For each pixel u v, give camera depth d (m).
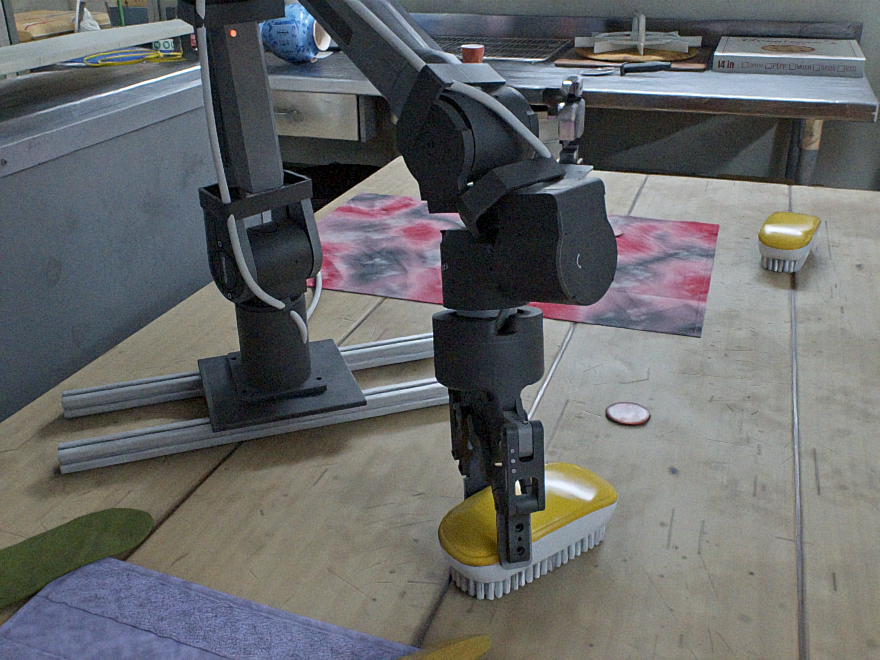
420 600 0.617
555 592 0.622
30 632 0.588
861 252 1.212
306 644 0.575
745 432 0.806
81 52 1.160
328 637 0.580
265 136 0.753
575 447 0.787
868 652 0.568
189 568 0.650
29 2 6.740
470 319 0.582
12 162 1.025
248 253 0.755
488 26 2.936
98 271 1.191
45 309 1.108
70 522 0.697
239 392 0.820
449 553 0.608
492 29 2.936
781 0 2.662
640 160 2.991
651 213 1.377
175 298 1.365
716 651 0.571
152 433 0.783
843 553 0.655
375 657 0.564
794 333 0.992
